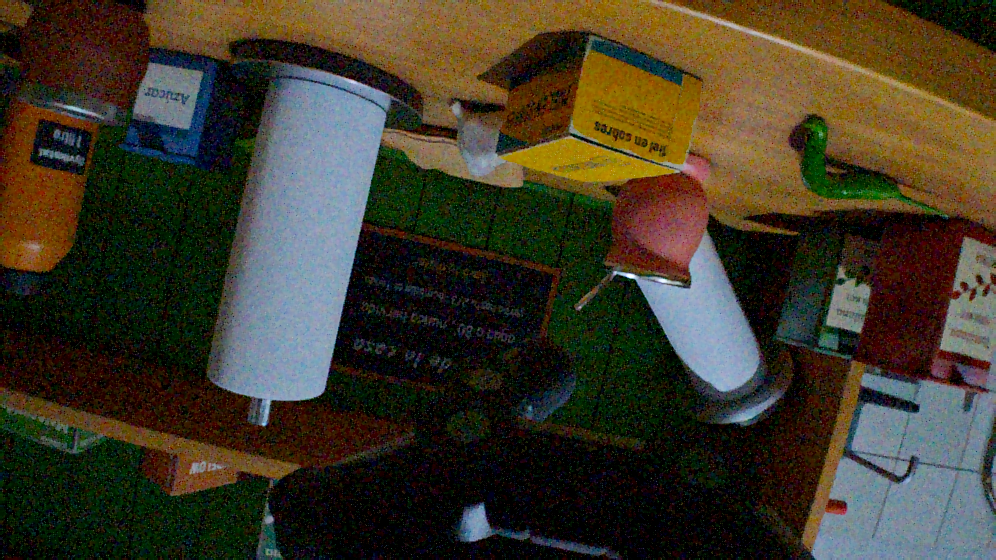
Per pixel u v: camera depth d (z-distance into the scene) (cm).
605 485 7.5
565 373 13.5
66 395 59.5
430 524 7.6
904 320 46.0
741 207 63.6
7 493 78.4
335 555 6.9
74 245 77.5
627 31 26.9
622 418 84.3
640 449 8.0
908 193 40.6
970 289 42.9
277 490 7.6
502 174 69.4
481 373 12.6
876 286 49.8
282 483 7.7
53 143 49.8
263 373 44.3
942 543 90.4
